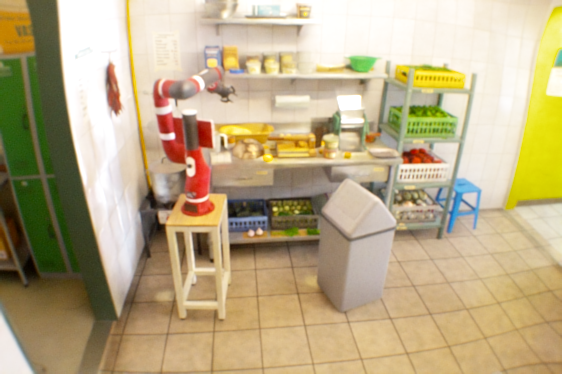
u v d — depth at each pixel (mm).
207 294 2648
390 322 2433
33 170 2299
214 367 2102
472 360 2101
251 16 2569
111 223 2380
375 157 2724
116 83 2290
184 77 2938
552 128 3500
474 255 3104
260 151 2681
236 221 2938
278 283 2765
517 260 3013
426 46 3020
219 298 2336
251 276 2832
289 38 2889
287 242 3246
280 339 2299
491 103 3310
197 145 2050
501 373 1976
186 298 2456
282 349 2230
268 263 2977
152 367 2076
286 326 2395
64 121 1771
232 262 2982
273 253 3099
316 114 3193
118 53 2557
